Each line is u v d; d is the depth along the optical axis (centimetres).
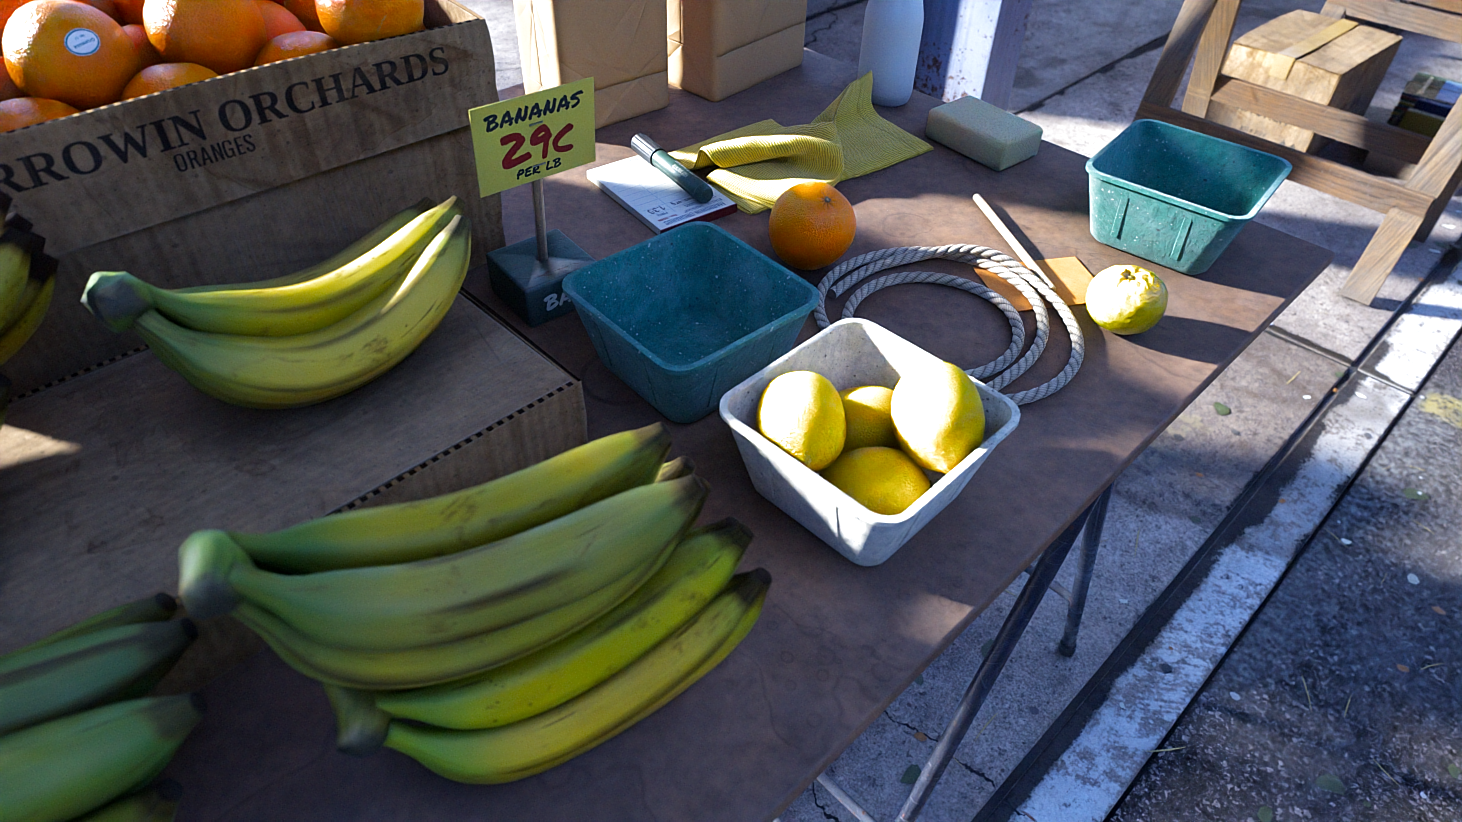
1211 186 87.0
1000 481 62.8
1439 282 214.6
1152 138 88.8
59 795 34.4
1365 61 248.0
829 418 55.1
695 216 86.5
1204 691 134.0
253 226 65.2
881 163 95.9
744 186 90.3
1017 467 63.8
